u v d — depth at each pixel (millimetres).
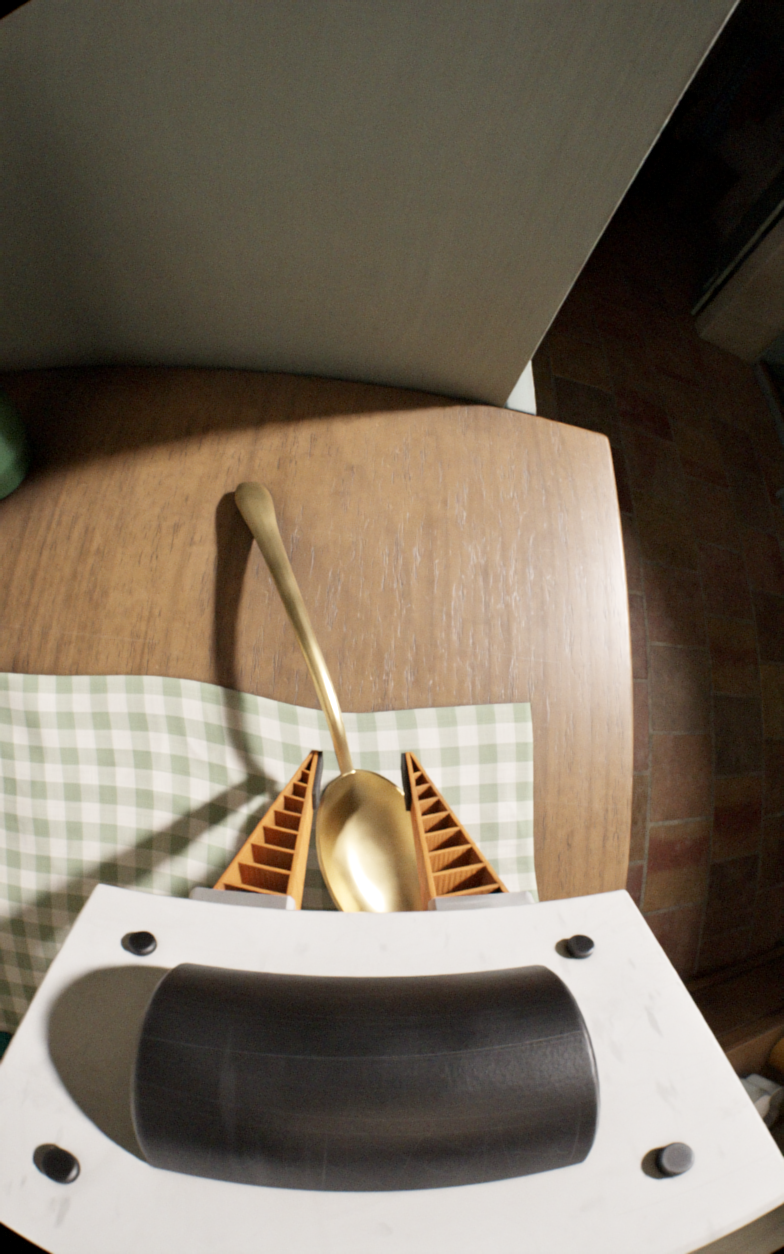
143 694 204
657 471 1478
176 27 68
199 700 209
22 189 116
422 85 104
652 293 1854
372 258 189
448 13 74
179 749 202
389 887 193
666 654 1291
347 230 173
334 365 265
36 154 102
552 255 178
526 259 183
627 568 1339
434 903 111
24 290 176
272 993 55
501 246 177
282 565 214
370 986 60
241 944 78
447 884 128
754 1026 675
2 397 175
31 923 161
